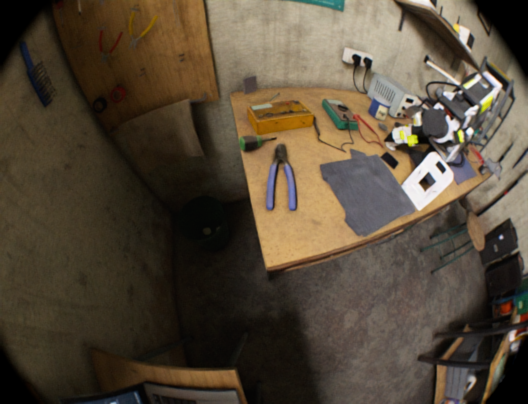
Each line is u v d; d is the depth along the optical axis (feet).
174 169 2.813
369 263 3.316
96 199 1.496
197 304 3.017
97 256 1.349
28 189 0.461
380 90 1.644
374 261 3.326
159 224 3.217
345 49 1.413
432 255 3.180
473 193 3.592
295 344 2.592
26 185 0.433
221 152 2.770
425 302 2.583
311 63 1.645
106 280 1.386
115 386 0.519
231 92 1.867
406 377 1.617
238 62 1.536
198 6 0.780
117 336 1.158
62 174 0.921
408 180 1.005
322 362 2.333
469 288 2.287
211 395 0.637
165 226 3.483
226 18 1.012
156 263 2.740
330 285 3.157
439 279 2.790
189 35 1.058
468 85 0.355
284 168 1.122
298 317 2.875
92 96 1.116
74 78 0.760
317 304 2.981
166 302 2.638
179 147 2.158
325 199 1.044
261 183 1.113
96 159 1.506
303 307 2.971
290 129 1.401
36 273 0.437
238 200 4.183
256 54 1.480
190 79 1.536
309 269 3.354
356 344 2.440
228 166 3.103
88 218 1.315
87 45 0.540
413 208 0.940
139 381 0.630
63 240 0.876
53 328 0.385
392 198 0.985
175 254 3.548
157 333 1.969
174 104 1.611
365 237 0.908
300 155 1.239
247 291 3.171
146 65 1.176
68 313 0.647
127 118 1.643
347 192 1.055
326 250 0.884
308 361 2.377
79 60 0.619
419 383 1.324
